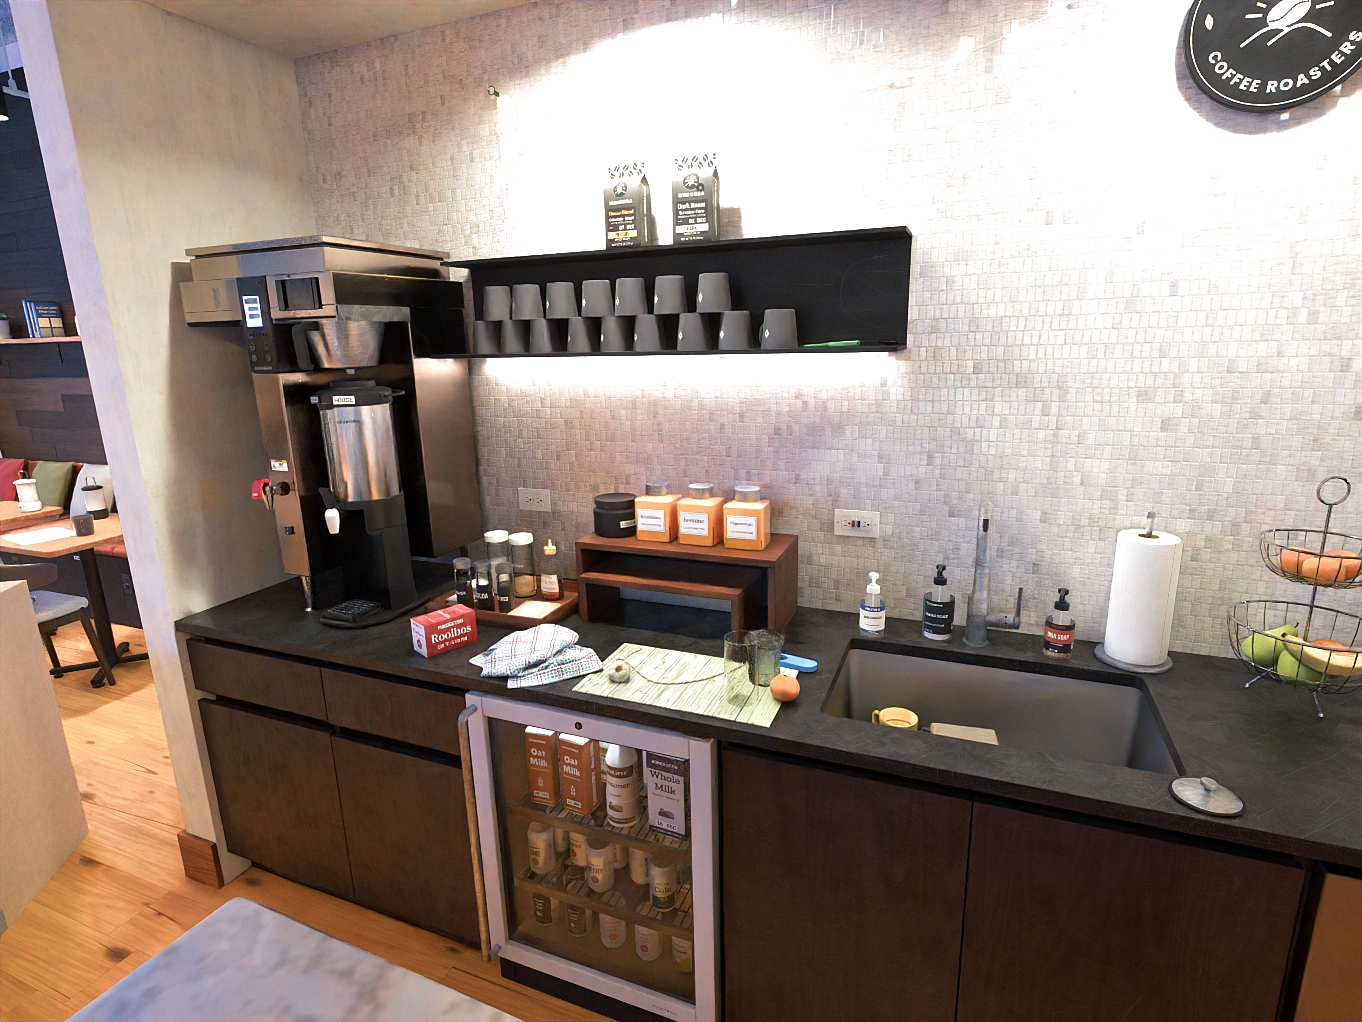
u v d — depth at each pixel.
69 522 3.738
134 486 1.935
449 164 2.111
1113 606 1.599
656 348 1.825
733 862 1.483
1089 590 1.705
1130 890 1.186
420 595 2.115
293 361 1.894
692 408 1.989
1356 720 1.358
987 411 1.703
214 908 2.123
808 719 1.414
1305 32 1.326
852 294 1.755
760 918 1.489
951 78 1.580
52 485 4.934
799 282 1.797
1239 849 1.126
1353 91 1.340
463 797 1.750
